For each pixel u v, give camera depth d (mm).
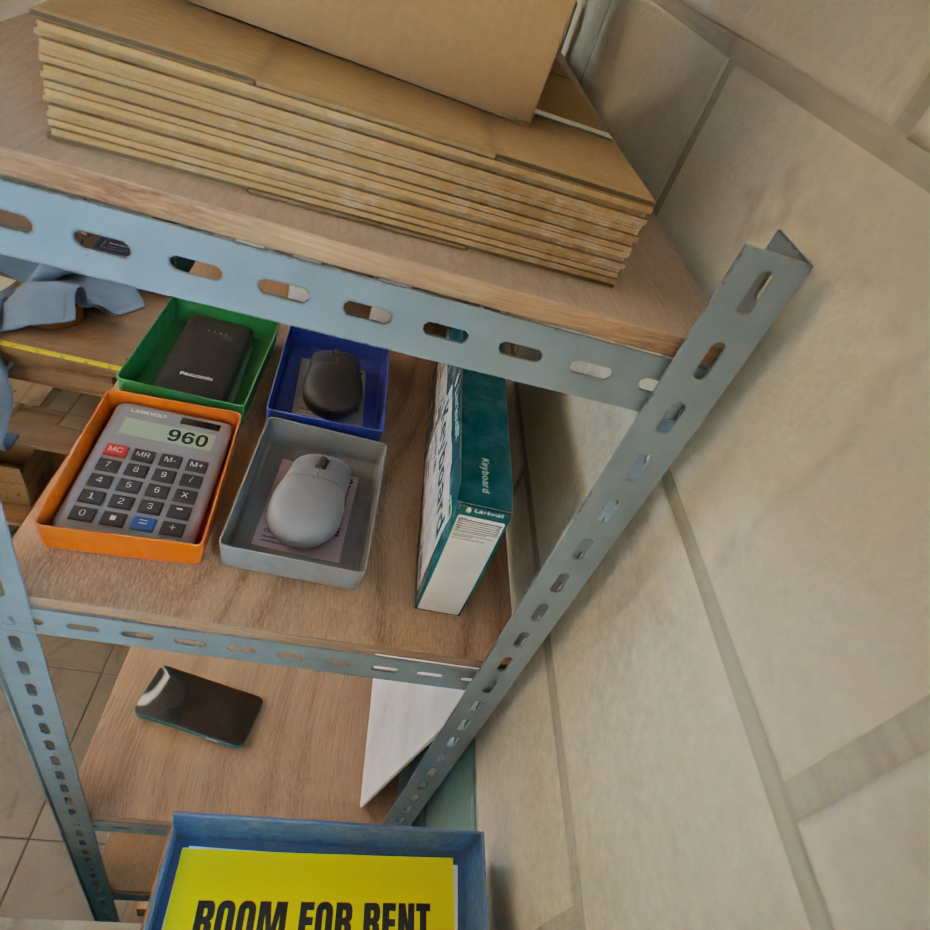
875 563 235
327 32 298
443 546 471
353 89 276
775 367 313
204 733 831
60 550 473
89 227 263
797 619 266
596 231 303
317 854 492
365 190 283
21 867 1388
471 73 305
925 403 229
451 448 523
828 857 227
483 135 287
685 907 296
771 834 256
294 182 277
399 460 653
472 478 462
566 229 300
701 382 318
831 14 328
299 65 278
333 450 625
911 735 210
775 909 247
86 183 253
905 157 263
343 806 827
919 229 248
